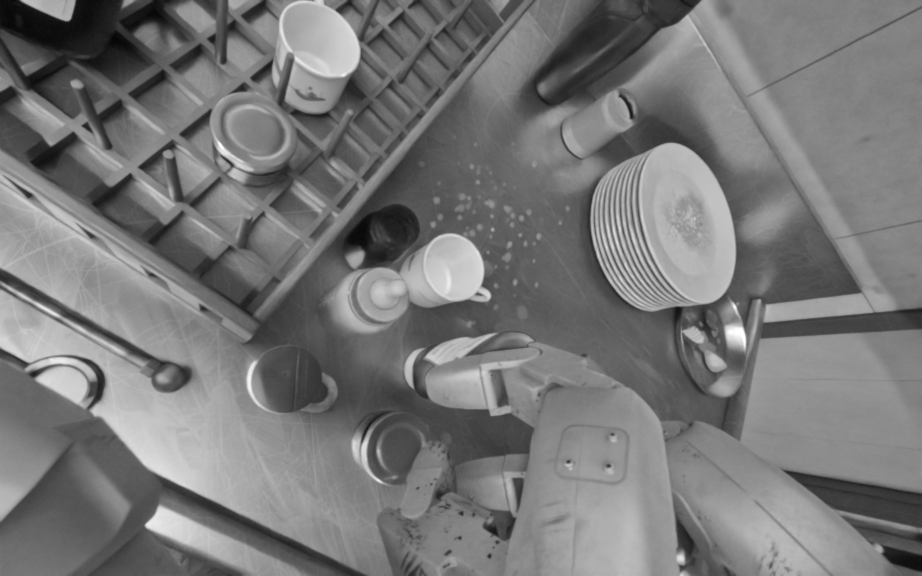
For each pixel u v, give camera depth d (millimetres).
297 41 374
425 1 488
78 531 55
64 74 307
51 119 299
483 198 500
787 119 570
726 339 745
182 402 315
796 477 1511
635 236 524
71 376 284
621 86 612
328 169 402
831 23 473
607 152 644
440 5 509
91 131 310
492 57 543
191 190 329
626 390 132
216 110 304
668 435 187
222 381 331
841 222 646
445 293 445
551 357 176
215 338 332
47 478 56
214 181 339
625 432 114
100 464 63
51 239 289
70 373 284
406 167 449
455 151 488
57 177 296
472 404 191
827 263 680
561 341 533
